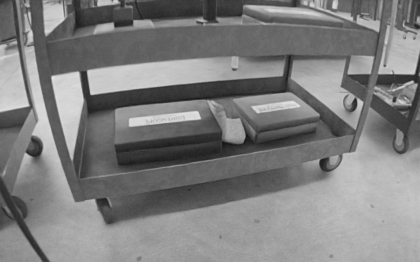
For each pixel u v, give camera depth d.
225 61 2.050
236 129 0.956
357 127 0.866
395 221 0.804
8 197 0.324
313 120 0.986
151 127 0.855
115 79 1.719
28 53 2.379
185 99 1.203
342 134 0.978
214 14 0.893
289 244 0.757
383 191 0.934
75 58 0.509
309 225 0.816
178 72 1.832
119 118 0.894
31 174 0.936
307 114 0.984
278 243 0.761
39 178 0.923
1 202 0.617
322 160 0.992
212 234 0.786
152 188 0.741
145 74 1.793
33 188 0.875
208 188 0.947
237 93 1.268
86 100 1.069
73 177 0.644
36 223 0.745
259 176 1.007
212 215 0.847
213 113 0.942
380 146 1.189
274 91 1.310
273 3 1.089
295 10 0.852
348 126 0.941
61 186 0.903
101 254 0.694
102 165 0.816
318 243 0.756
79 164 0.799
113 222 0.797
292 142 0.959
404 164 1.073
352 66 2.182
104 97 1.089
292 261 0.707
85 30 0.856
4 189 0.315
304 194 0.932
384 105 1.143
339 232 0.786
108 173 0.788
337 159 0.996
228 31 0.580
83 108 0.989
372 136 1.261
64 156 0.607
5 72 1.939
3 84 1.726
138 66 1.922
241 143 0.936
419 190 0.925
